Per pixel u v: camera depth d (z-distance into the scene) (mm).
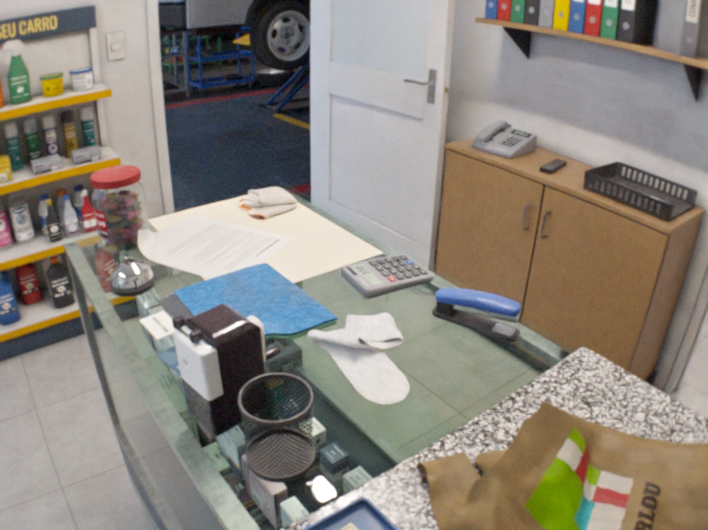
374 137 2740
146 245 1101
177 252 1100
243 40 5745
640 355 1874
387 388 757
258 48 4229
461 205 2304
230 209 1299
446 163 2306
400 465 637
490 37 2322
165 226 1210
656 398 733
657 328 1889
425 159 2490
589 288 1893
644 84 1818
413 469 632
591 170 1856
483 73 2419
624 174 1953
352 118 2829
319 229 1209
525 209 1994
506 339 857
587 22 1720
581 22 1739
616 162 1958
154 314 901
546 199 1946
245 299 941
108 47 2200
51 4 1968
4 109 1860
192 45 10794
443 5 2134
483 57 2390
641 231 1666
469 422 702
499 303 850
